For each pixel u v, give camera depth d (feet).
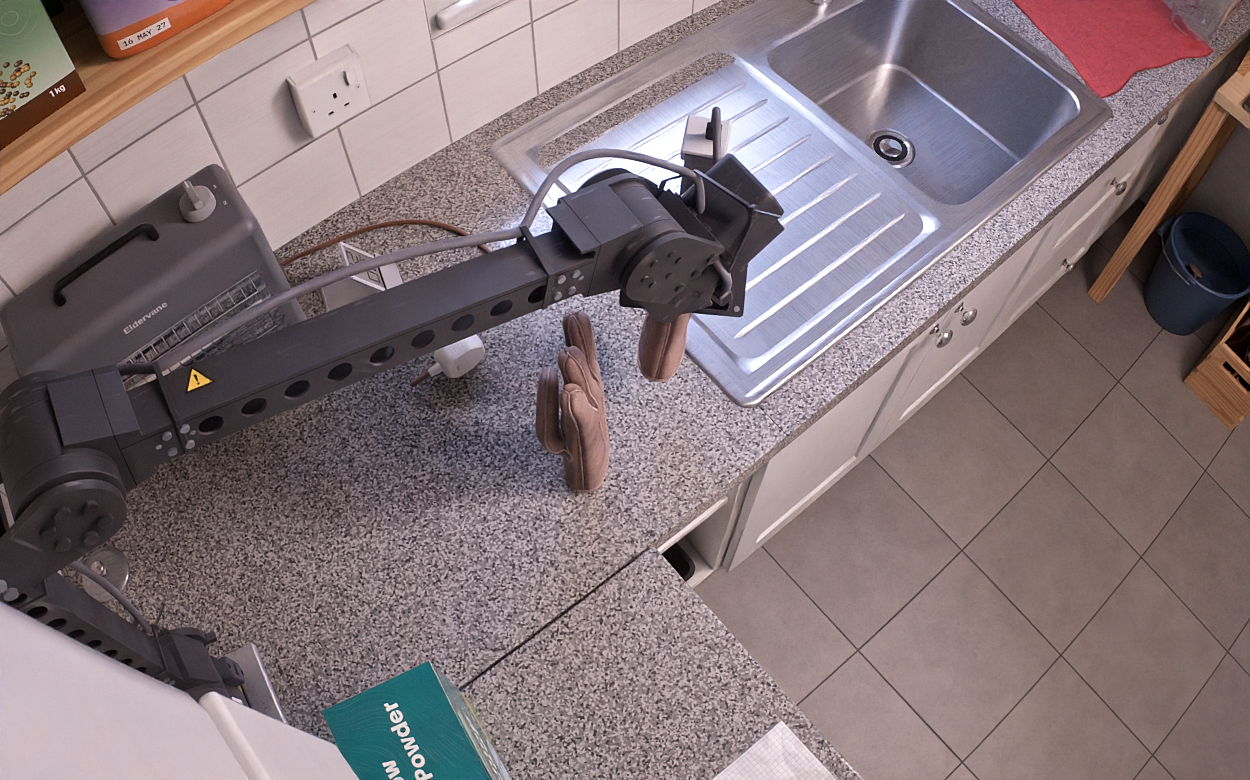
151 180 3.117
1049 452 6.641
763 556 6.264
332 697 2.929
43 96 1.877
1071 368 7.011
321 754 1.038
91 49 2.048
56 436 1.354
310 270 3.807
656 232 1.946
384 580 3.146
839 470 5.828
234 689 2.782
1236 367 6.339
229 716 0.789
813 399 3.513
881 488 6.511
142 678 0.637
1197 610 5.956
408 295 1.761
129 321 2.702
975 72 4.903
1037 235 4.893
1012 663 5.837
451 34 3.658
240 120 3.230
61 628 1.707
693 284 2.231
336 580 3.141
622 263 1.962
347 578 3.146
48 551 1.378
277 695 2.923
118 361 2.780
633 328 3.667
